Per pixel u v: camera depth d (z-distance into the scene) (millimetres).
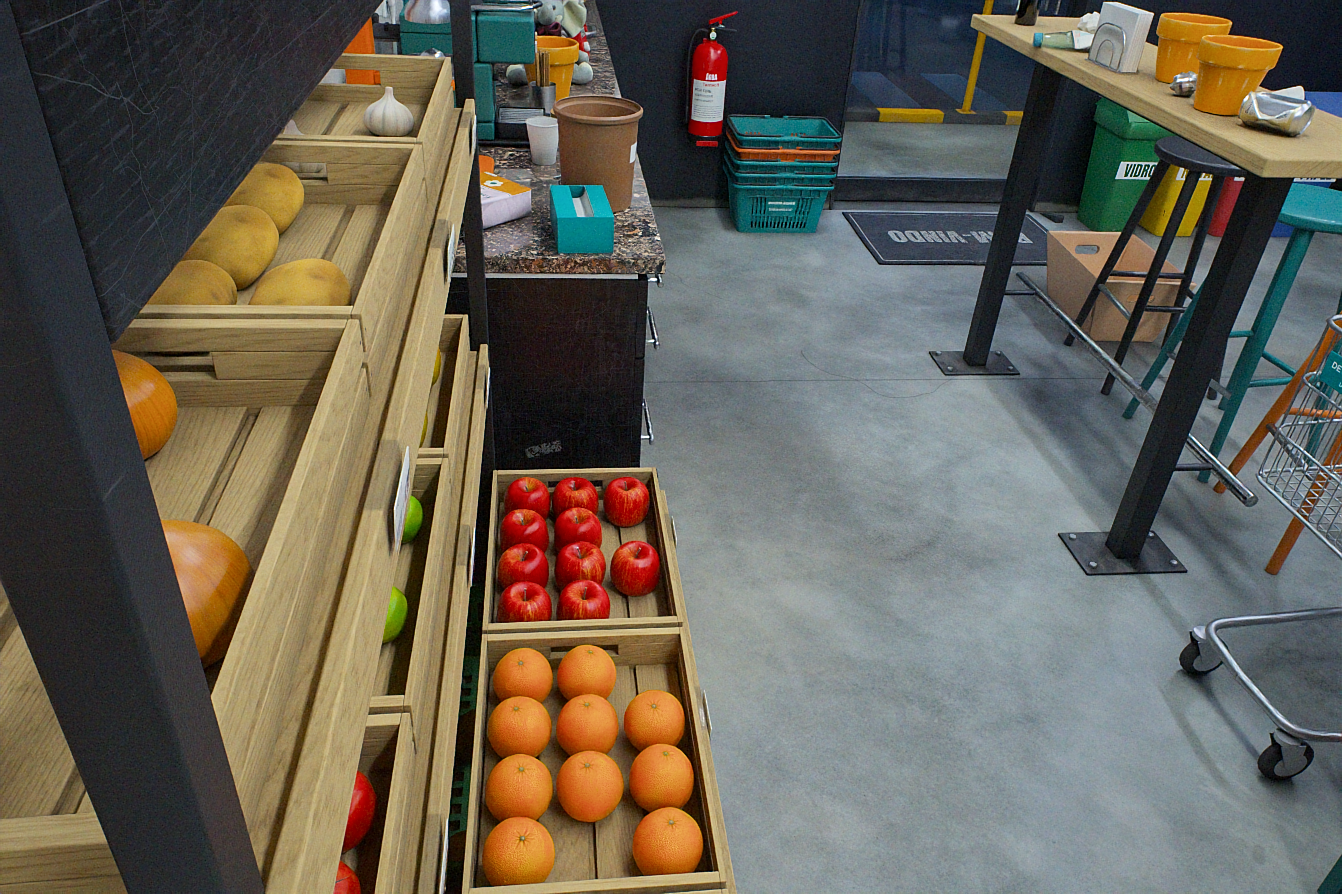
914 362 3282
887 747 1905
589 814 1091
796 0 4022
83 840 307
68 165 192
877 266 3979
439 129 1103
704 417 2908
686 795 1113
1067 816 1796
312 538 490
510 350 1643
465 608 1043
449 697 897
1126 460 2836
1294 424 1809
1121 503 2407
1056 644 2174
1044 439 2909
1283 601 2344
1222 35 1978
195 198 260
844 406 3009
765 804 1779
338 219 912
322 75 411
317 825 384
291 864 360
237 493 552
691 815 1136
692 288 3694
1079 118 4429
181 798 252
